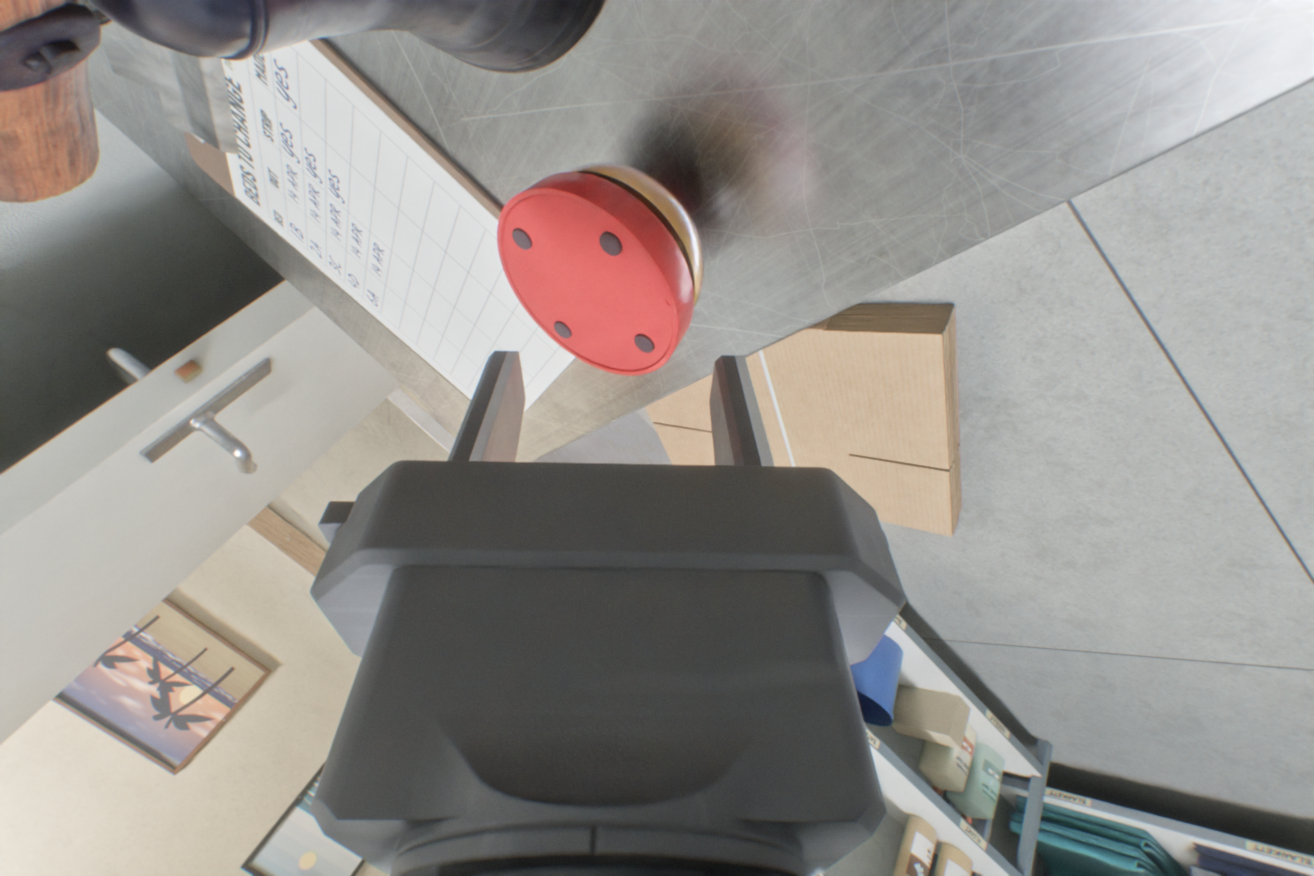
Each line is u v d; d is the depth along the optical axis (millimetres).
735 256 253
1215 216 873
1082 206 953
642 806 74
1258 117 778
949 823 1888
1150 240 937
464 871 78
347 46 286
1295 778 1658
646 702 90
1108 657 1710
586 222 203
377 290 449
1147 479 1238
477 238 334
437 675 92
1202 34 137
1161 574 1396
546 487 117
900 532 1806
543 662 94
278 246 497
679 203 218
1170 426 1133
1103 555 1448
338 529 124
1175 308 986
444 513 112
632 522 111
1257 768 1713
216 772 2490
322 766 2666
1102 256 988
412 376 546
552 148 264
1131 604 1515
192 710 2486
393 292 437
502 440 158
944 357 1176
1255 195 834
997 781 2170
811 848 93
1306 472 1062
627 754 84
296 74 315
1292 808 1759
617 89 226
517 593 103
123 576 873
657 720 88
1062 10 146
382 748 85
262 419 819
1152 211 909
